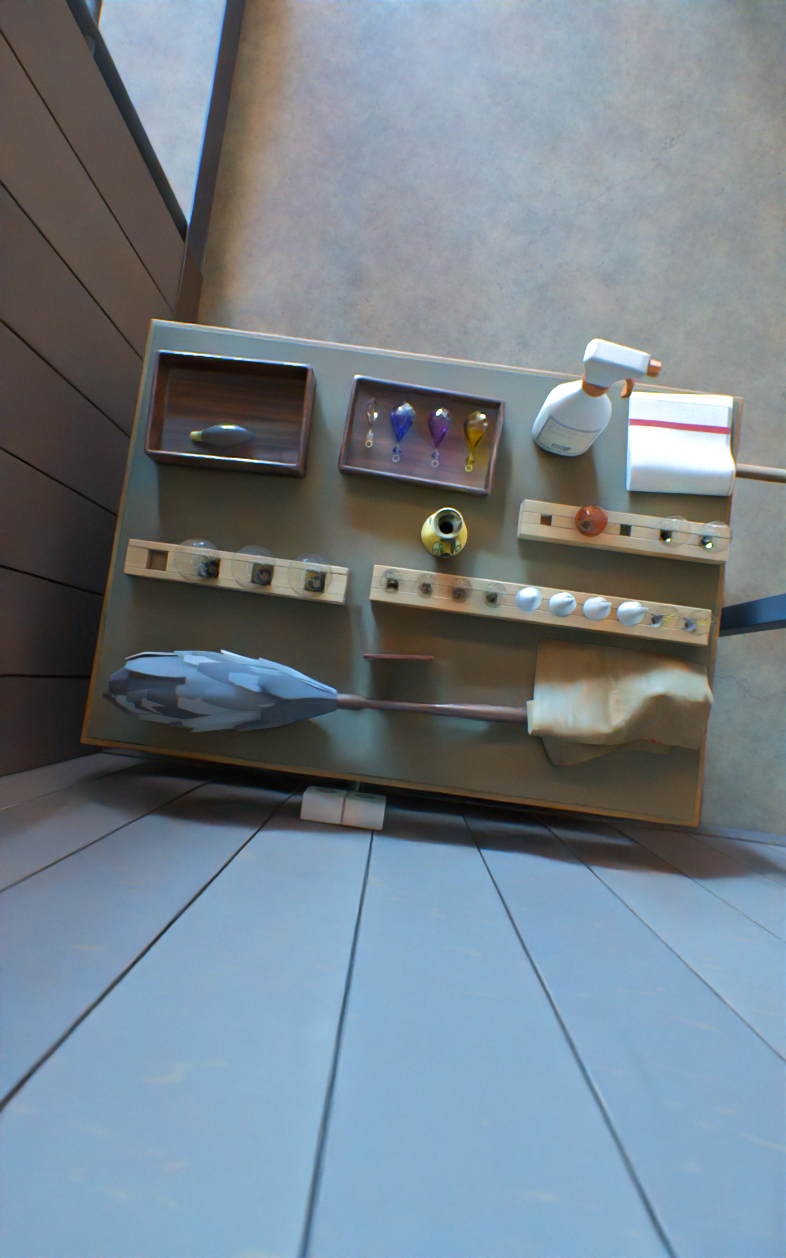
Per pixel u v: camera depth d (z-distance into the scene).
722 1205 0.329
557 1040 0.468
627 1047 0.472
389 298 1.593
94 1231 0.267
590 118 1.622
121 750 1.438
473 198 1.609
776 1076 0.460
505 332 1.588
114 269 1.181
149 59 1.629
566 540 1.002
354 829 1.023
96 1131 0.322
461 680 1.017
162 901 0.625
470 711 0.984
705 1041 0.496
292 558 1.028
